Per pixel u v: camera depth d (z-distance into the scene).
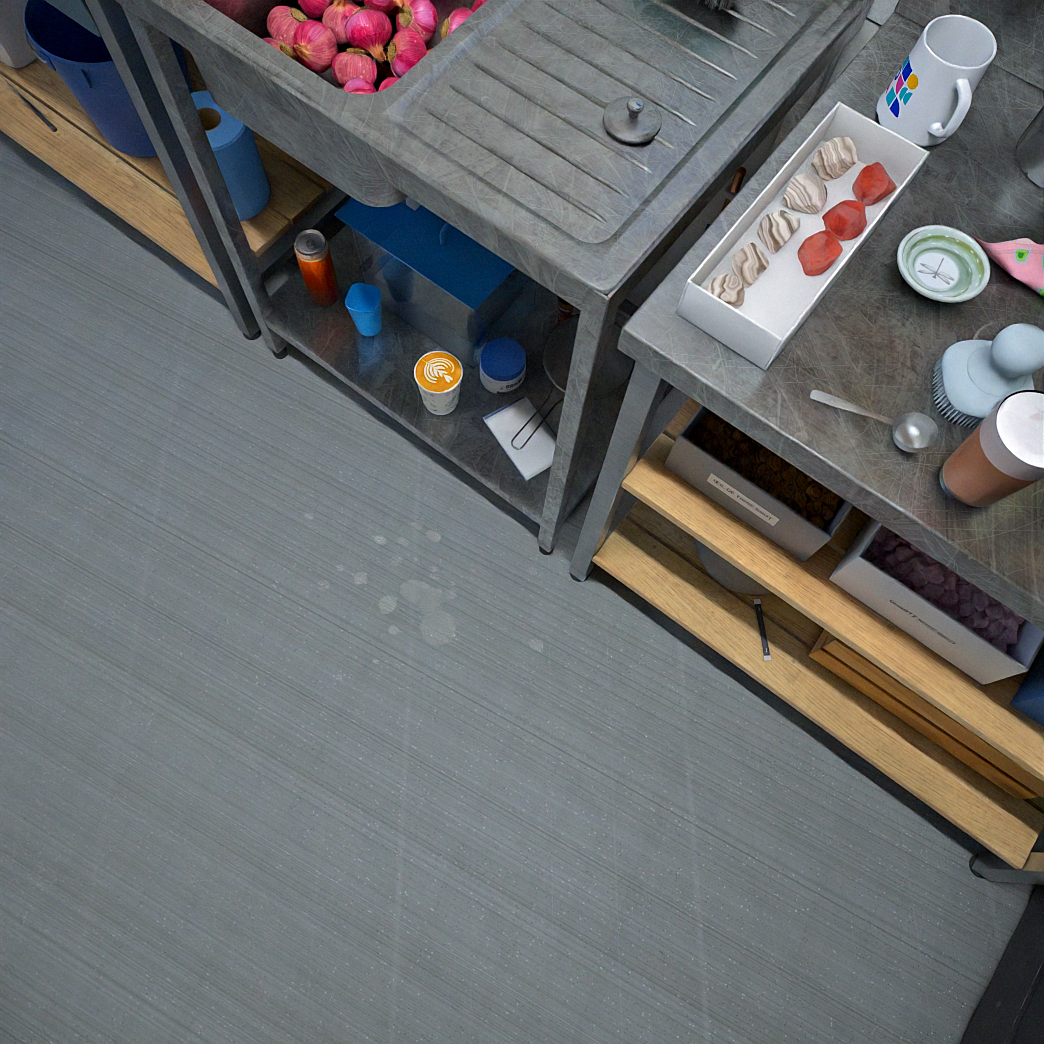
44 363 1.852
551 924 1.497
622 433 1.121
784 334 0.878
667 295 0.895
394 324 1.734
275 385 1.854
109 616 1.661
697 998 1.465
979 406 0.825
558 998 1.457
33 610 1.660
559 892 1.516
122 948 1.460
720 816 1.571
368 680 1.636
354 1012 1.438
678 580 1.552
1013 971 1.434
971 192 0.959
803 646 1.517
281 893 1.499
